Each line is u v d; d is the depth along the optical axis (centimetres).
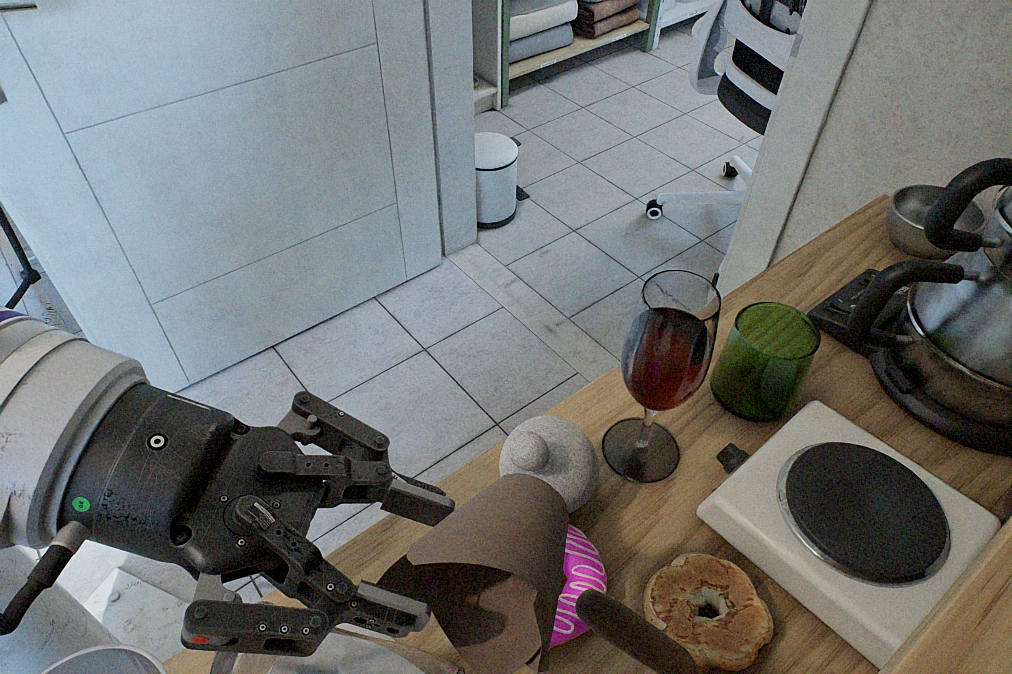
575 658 52.1
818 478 56.1
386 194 187.2
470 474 63.2
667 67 316.6
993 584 12.9
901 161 94.1
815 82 97.4
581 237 229.4
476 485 62.4
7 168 127.8
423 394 182.3
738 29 184.2
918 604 50.1
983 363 61.1
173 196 150.1
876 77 91.8
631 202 243.4
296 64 150.4
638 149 267.8
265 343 190.8
